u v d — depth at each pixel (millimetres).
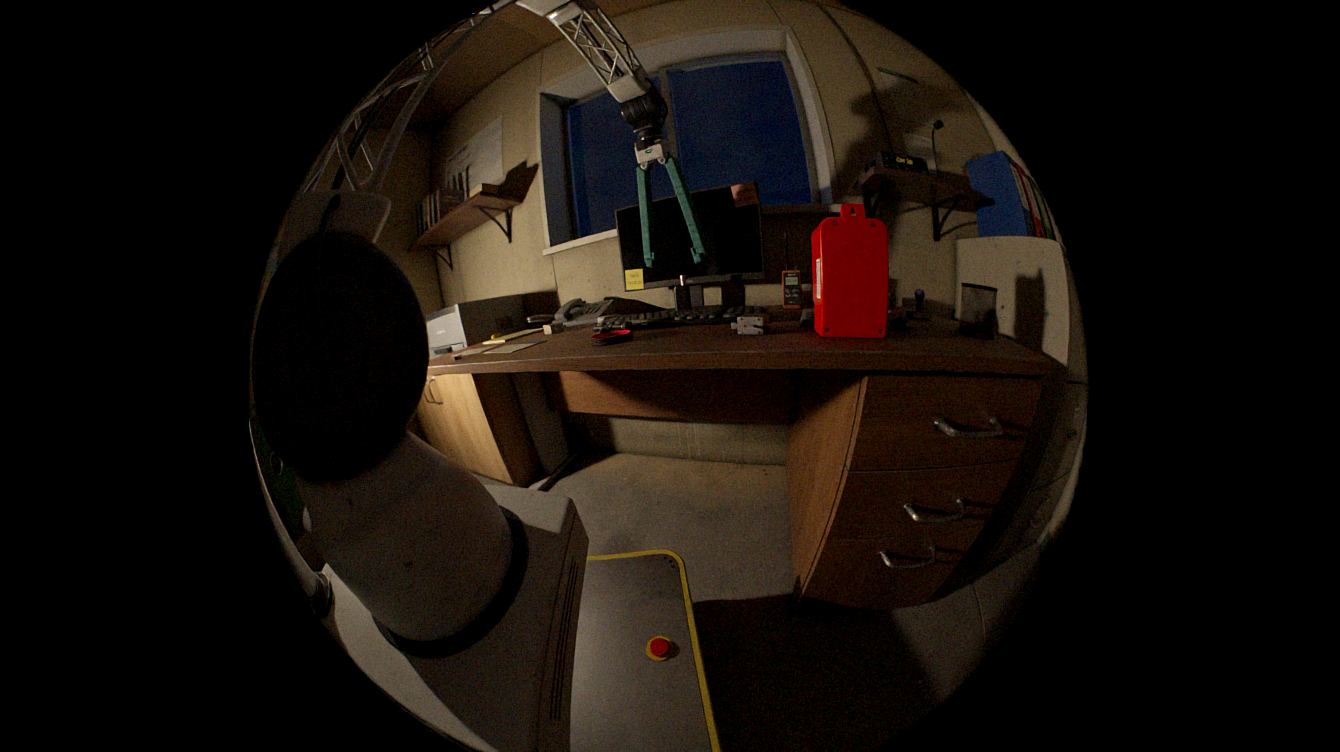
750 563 745
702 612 613
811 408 652
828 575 453
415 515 115
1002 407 235
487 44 447
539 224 1089
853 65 433
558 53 684
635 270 898
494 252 1220
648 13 504
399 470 122
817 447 567
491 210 1034
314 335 66
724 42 587
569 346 510
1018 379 209
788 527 852
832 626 487
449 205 1022
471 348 799
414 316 127
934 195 499
